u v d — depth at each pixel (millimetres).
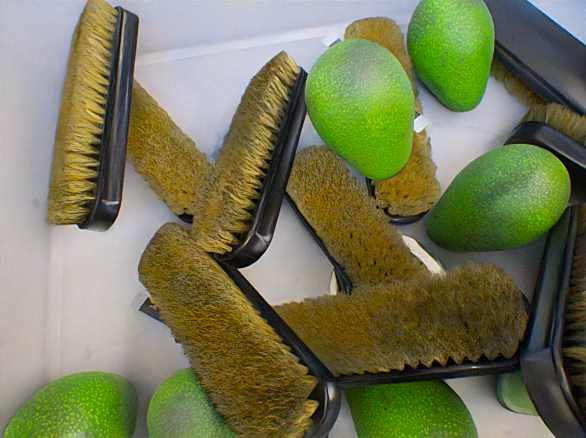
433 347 206
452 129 349
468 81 314
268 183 267
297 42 385
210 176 311
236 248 252
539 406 164
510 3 334
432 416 217
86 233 339
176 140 319
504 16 331
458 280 212
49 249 331
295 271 320
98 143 271
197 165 315
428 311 213
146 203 344
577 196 310
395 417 223
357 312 236
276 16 366
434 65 313
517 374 256
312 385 194
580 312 176
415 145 308
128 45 302
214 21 361
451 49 301
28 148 325
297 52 381
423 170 301
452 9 294
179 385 232
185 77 380
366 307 232
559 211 250
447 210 282
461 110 333
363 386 247
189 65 384
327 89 232
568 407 157
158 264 287
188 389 229
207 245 253
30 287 302
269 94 295
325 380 206
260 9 356
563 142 291
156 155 319
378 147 249
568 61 312
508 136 344
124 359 307
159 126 325
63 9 328
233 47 386
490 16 305
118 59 293
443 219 286
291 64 322
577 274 206
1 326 270
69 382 232
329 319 247
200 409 223
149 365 305
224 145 309
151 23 354
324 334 238
